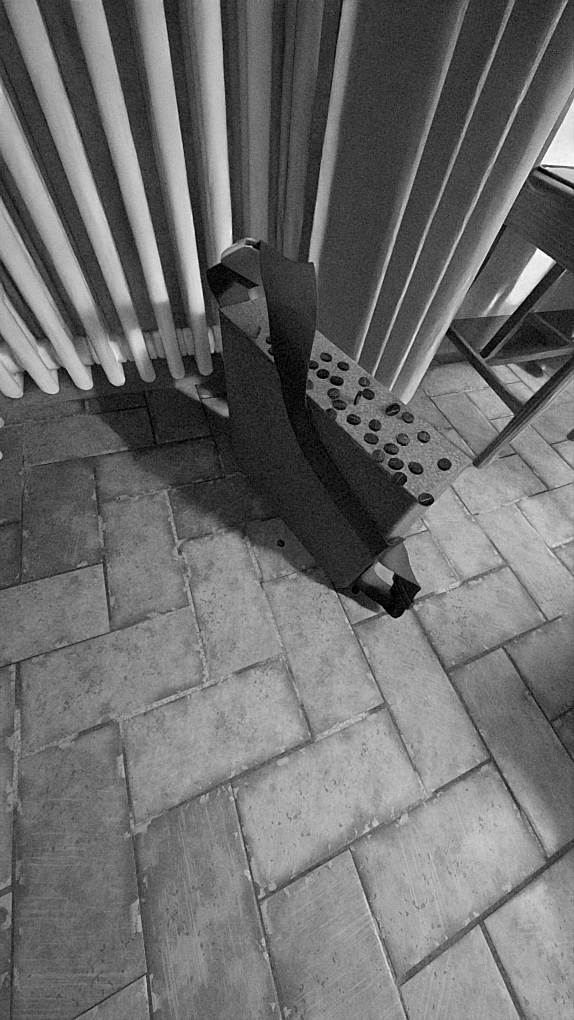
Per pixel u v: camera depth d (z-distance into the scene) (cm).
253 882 39.0
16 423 68.4
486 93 36.6
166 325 53.7
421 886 40.8
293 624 55.0
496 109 36.7
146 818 40.5
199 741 45.2
